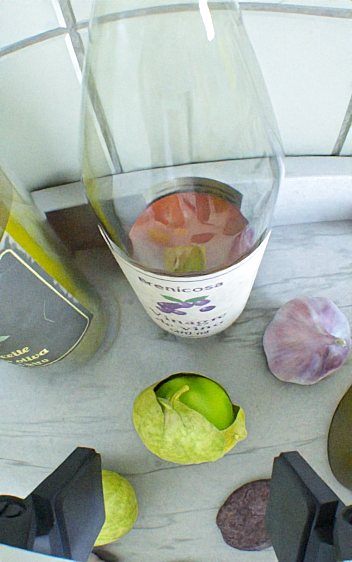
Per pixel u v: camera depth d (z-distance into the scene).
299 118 0.173
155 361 0.221
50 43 0.110
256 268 0.137
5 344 0.133
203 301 0.132
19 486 0.190
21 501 0.054
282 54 0.128
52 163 0.191
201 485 0.188
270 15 0.105
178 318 0.157
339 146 0.197
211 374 0.215
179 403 0.163
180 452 0.157
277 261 0.240
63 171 0.200
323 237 0.245
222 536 0.171
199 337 0.194
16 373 0.224
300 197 0.215
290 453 0.088
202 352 0.221
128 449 0.200
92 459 0.086
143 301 0.161
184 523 0.177
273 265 0.239
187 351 0.222
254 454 0.193
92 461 0.084
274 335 0.190
